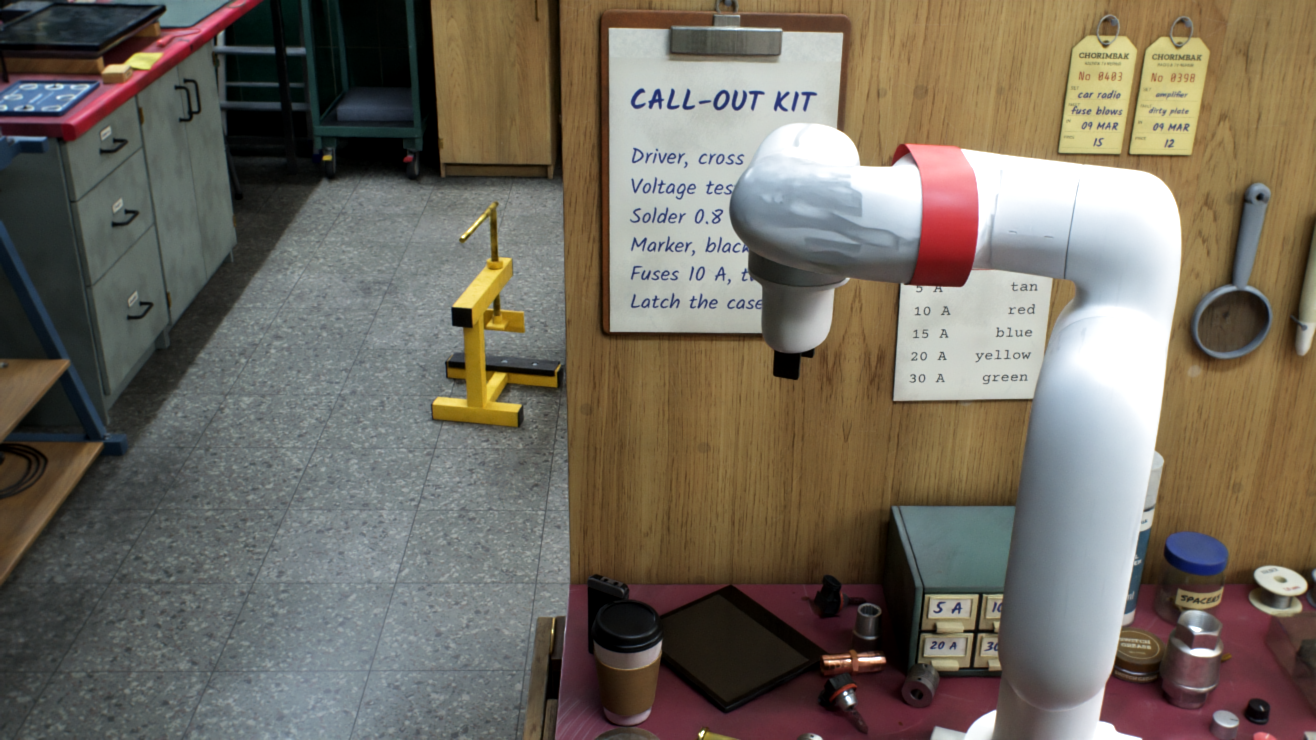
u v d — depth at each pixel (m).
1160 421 1.427
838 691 1.281
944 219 0.891
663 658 1.357
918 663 1.325
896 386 1.393
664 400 1.392
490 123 5.402
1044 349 1.386
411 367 3.915
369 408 3.678
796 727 1.279
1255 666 1.383
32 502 3.124
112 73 3.529
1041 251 0.919
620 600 1.267
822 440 1.419
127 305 3.627
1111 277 0.915
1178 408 1.421
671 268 1.324
